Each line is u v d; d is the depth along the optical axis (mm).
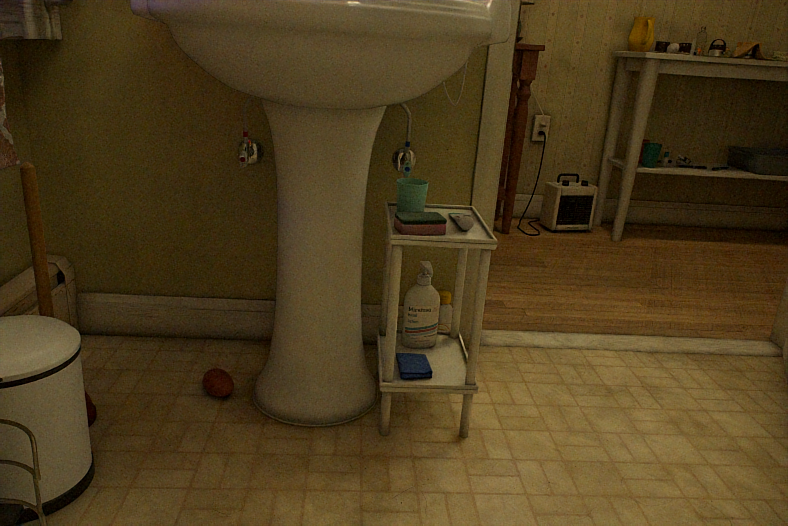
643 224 3109
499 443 1294
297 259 1233
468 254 1598
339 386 1317
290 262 1244
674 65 2551
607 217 3086
